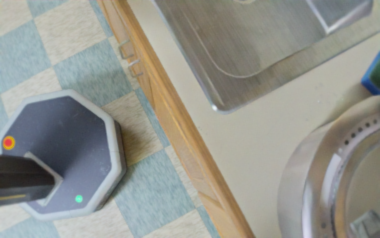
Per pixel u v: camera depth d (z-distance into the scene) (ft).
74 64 4.629
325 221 1.085
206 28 2.205
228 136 1.500
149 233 4.219
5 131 3.554
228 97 1.528
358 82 1.589
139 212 4.268
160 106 2.991
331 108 1.552
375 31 1.644
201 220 4.285
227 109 1.511
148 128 4.497
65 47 4.675
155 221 4.255
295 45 2.215
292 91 1.558
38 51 4.645
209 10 2.235
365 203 1.101
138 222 4.241
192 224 4.269
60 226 4.173
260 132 1.510
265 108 1.534
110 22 4.006
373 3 1.706
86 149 3.561
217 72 1.550
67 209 3.420
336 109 1.552
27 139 3.547
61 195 3.447
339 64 1.602
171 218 4.273
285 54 2.197
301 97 1.555
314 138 1.354
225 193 1.448
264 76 1.558
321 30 2.253
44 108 3.628
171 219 4.270
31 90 4.523
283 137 1.511
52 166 3.504
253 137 1.504
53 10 4.790
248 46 2.194
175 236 4.227
